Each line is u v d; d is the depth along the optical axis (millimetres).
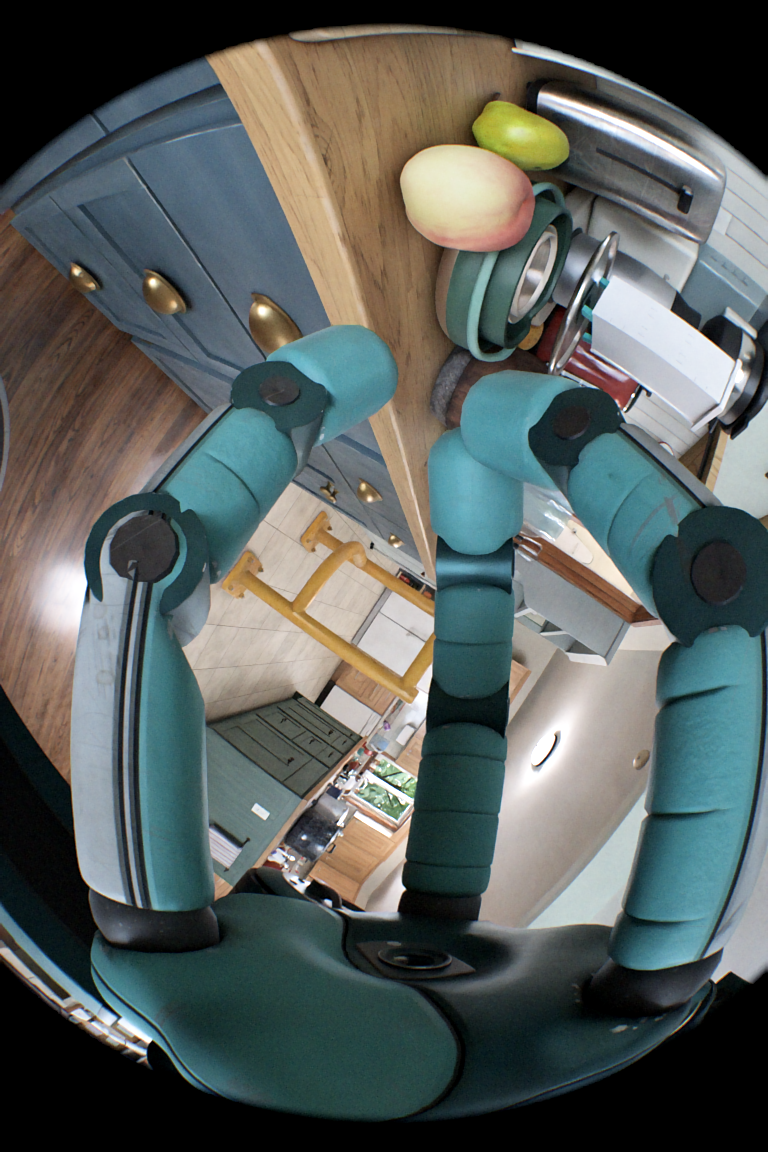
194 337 622
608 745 2849
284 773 2910
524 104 177
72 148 100
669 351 268
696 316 402
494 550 101
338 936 57
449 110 150
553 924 1521
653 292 402
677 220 218
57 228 328
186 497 60
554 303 562
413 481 623
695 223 205
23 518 936
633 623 2773
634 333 277
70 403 903
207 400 1136
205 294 417
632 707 2857
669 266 420
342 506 1560
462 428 88
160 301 442
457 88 128
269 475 69
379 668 2202
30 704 1241
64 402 880
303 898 227
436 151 156
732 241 340
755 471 835
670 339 265
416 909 79
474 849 85
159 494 59
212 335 578
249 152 156
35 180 138
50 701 1361
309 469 1187
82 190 205
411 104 130
